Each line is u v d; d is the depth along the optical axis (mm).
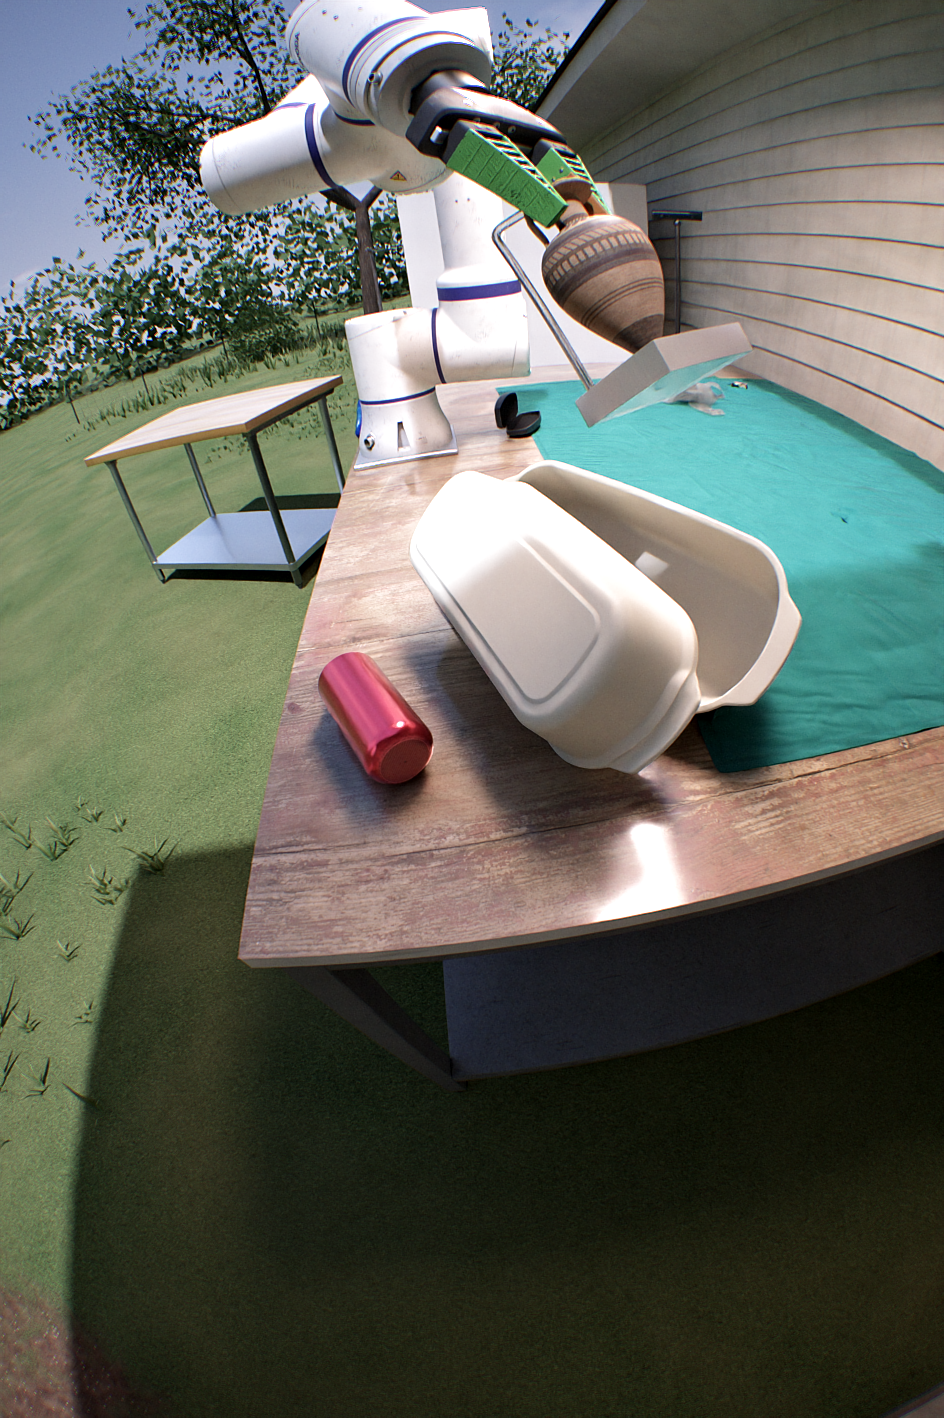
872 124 618
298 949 344
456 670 534
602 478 480
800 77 706
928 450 1006
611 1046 837
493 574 434
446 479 910
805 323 1325
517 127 219
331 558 740
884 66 439
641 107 1640
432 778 441
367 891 373
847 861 341
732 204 1408
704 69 1056
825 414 1154
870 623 524
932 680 452
